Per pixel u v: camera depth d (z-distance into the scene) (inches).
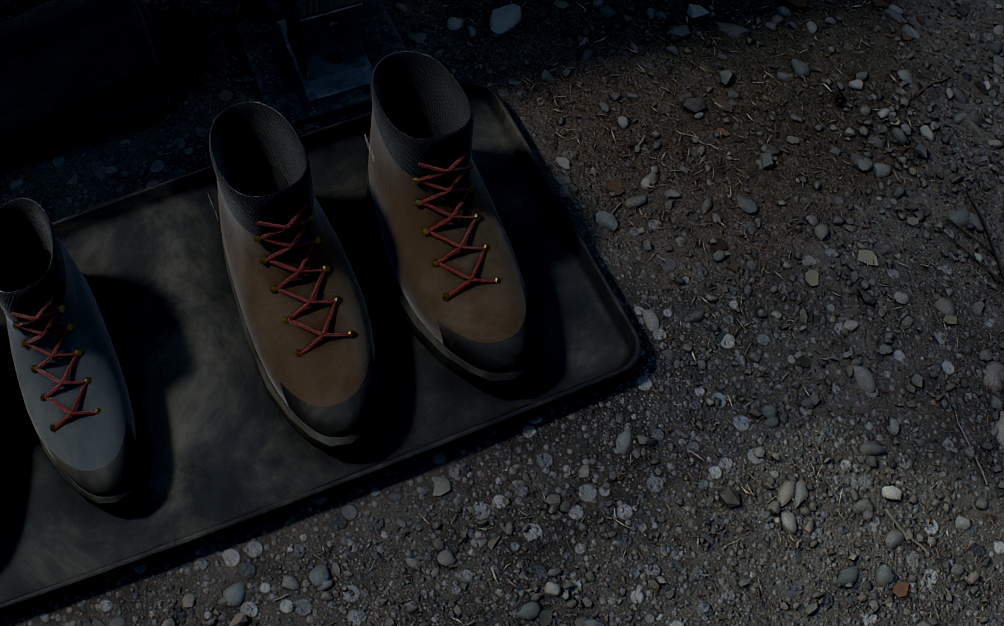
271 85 43.84
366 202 41.13
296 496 34.14
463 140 34.29
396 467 35.75
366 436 35.11
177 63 44.57
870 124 45.63
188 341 37.60
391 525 35.25
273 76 44.10
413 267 36.28
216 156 34.02
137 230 39.80
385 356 37.89
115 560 33.30
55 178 41.24
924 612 34.75
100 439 32.81
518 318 36.02
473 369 36.24
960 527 36.42
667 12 48.16
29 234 34.77
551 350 38.48
